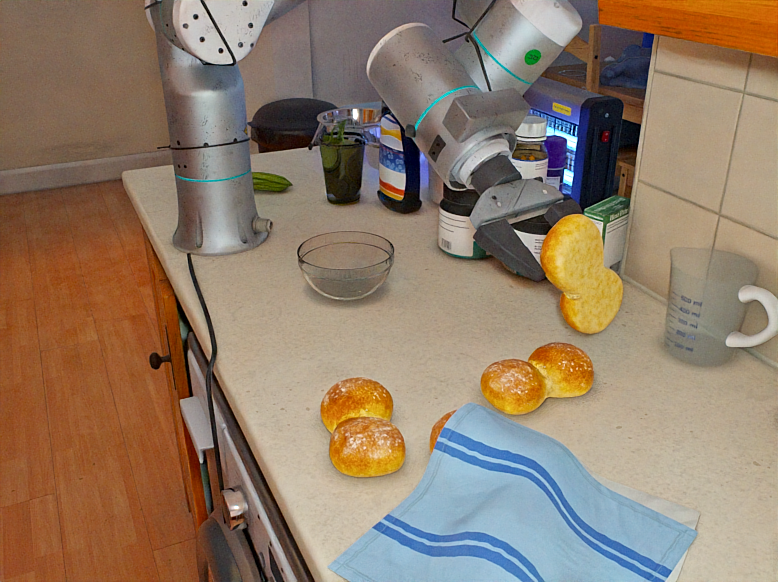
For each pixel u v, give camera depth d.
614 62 3.374
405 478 0.758
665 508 0.717
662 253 1.079
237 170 1.222
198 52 1.056
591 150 1.484
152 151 4.511
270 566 0.843
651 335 1.007
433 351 0.974
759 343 0.892
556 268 0.783
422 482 0.744
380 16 3.310
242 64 3.105
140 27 4.211
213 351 0.969
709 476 0.758
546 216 0.873
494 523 0.636
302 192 1.520
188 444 1.346
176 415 1.682
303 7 3.115
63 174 4.338
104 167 4.417
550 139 1.460
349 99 3.405
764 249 0.920
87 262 3.432
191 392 1.841
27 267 3.387
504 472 0.713
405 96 0.887
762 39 0.517
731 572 0.649
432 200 1.475
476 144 0.840
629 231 1.132
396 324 1.037
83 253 3.522
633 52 3.355
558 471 0.716
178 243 1.268
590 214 1.095
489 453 0.734
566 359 0.874
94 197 4.205
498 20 0.911
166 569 1.836
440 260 1.224
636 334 1.010
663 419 0.843
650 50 3.311
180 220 1.265
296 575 0.744
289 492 0.741
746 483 0.749
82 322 2.935
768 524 0.699
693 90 0.971
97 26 4.119
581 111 1.467
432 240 1.298
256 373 0.930
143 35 4.234
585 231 0.791
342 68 3.333
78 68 4.163
